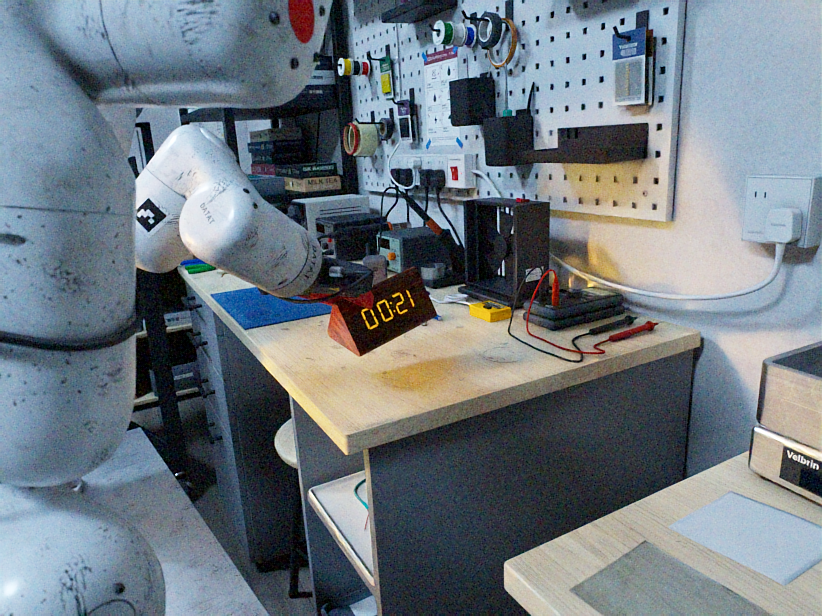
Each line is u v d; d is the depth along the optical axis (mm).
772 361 530
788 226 726
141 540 303
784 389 512
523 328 959
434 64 1400
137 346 3000
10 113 239
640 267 1003
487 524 788
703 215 883
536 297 1079
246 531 1514
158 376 1701
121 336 271
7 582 254
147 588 292
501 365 810
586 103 1016
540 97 1111
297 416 944
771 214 741
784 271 793
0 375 246
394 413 684
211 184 508
